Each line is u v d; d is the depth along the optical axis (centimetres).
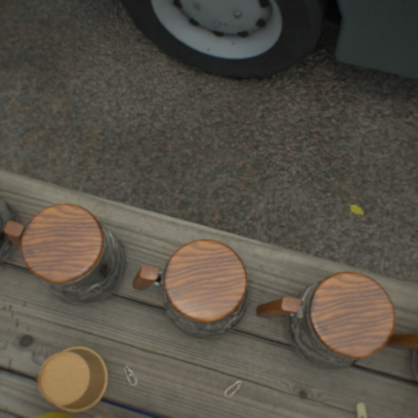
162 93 161.6
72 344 61.9
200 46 152.8
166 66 164.7
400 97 161.3
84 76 163.4
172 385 60.5
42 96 161.1
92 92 161.6
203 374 60.9
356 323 50.8
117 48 166.8
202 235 66.2
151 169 153.5
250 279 64.5
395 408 59.8
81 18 170.4
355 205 150.0
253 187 151.7
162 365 61.2
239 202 150.2
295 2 123.9
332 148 155.7
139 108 159.9
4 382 60.6
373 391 60.3
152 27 149.0
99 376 58.6
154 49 166.7
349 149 155.7
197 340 62.1
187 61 159.2
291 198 150.7
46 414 56.7
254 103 160.5
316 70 164.3
